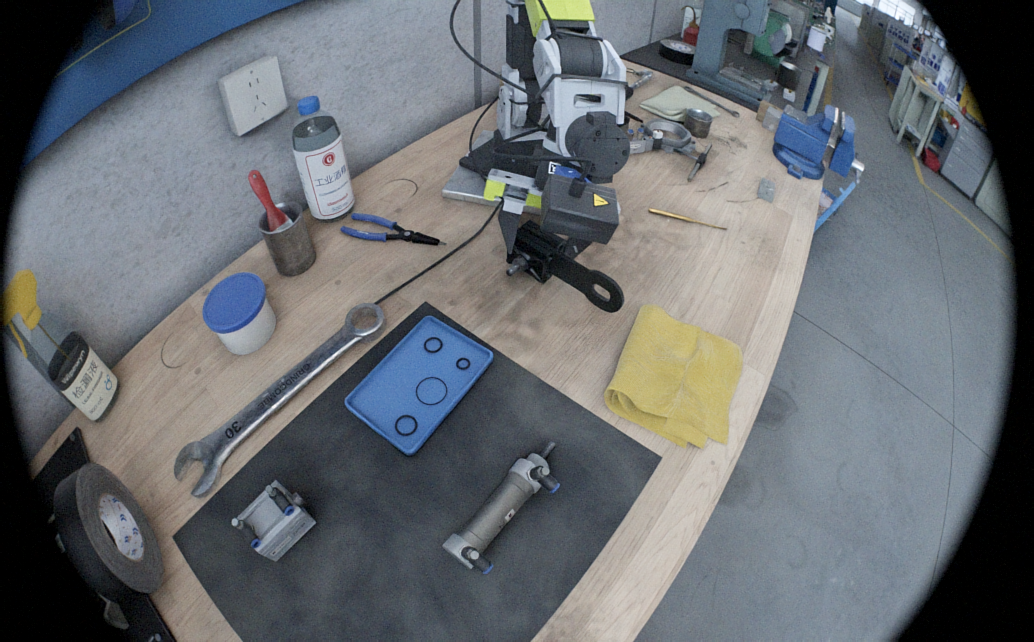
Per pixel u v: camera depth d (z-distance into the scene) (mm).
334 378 506
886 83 5003
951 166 2740
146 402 459
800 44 1630
